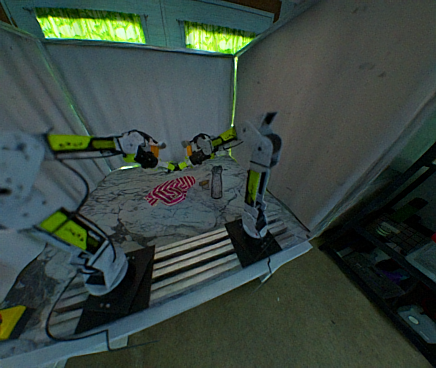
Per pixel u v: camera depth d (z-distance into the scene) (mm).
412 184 895
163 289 345
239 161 1121
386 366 618
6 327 247
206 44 864
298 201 596
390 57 257
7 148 131
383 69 272
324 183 458
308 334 759
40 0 560
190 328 790
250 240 420
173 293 349
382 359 643
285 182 655
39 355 246
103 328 295
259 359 680
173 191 662
